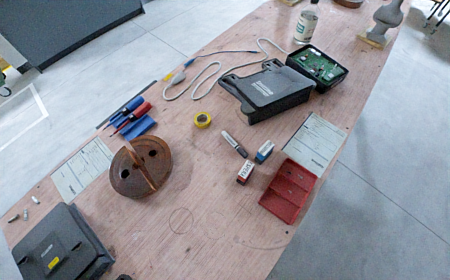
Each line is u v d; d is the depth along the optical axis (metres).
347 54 0.822
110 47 2.258
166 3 2.734
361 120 1.611
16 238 0.495
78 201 0.547
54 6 1.816
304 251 1.159
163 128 0.662
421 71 1.897
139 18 2.559
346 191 1.326
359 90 0.717
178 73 0.742
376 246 1.144
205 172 0.580
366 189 1.325
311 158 0.587
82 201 0.547
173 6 2.676
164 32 2.349
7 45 1.850
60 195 0.557
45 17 1.815
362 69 0.774
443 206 1.229
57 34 1.996
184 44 2.205
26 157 1.554
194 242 0.488
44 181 0.581
